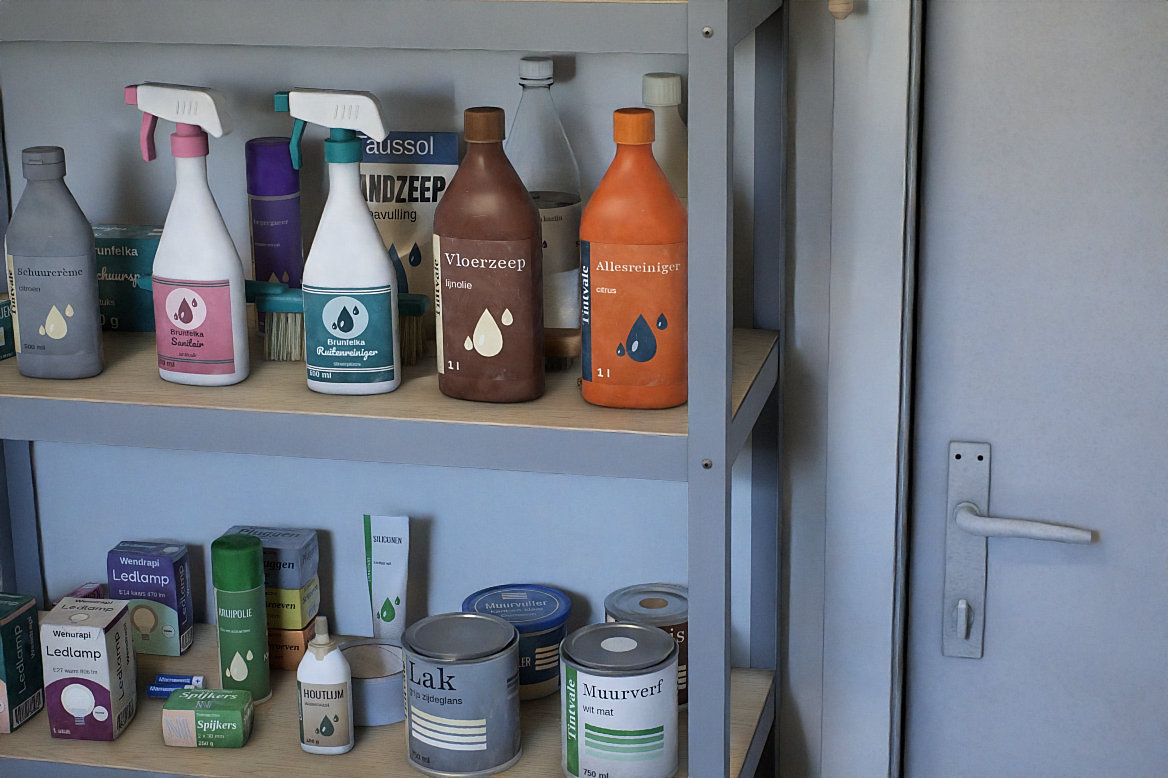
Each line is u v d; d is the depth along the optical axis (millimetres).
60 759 2106
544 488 2303
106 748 2128
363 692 2155
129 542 2342
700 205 1805
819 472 2231
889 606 2239
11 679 2149
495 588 2277
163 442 1980
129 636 2169
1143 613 2262
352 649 2237
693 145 1792
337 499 2361
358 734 2149
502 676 2046
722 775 1947
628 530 2296
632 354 1917
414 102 2216
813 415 2215
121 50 2270
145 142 1988
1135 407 2204
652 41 1778
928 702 2343
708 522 1882
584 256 1910
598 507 2296
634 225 1885
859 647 2259
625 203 1887
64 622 2116
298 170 2147
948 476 2261
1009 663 2310
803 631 2284
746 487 2253
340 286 1955
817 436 2220
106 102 2291
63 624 2111
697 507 1881
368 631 2398
